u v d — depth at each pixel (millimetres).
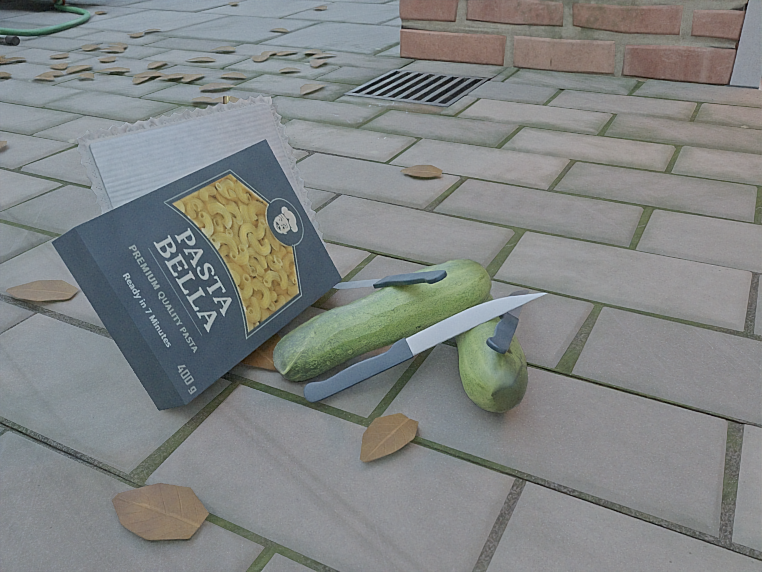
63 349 553
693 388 493
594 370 514
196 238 498
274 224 556
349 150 941
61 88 1277
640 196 784
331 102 1152
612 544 379
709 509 398
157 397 475
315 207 785
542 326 564
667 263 649
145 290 458
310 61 1378
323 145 961
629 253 669
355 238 711
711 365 516
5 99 1222
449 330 488
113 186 535
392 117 1072
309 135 1000
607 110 1074
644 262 652
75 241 438
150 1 2216
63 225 755
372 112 1093
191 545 385
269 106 614
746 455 433
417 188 822
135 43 1630
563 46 1272
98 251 440
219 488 424
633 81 1221
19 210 795
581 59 1267
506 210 764
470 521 396
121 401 496
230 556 379
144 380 473
